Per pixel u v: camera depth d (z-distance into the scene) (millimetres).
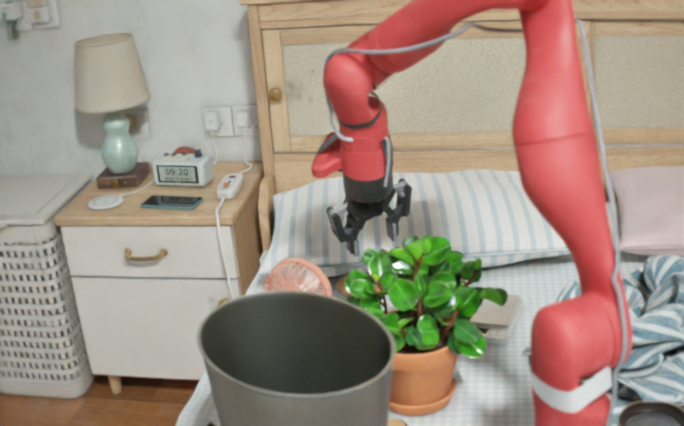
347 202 1370
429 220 1800
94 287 2263
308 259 1758
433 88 2157
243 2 2124
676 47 2044
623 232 1788
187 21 2388
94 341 2327
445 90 2155
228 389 965
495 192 1865
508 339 1557
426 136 2201
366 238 1780
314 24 2135
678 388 1257
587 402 968
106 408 2371
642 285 1631
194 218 2136
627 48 2066
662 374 1283
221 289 2206
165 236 2176
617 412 1300
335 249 1765
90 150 2571
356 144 1274
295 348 1153
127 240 2197
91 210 2224
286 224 1877
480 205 1820
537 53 986
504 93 2135
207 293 2216
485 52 2106
